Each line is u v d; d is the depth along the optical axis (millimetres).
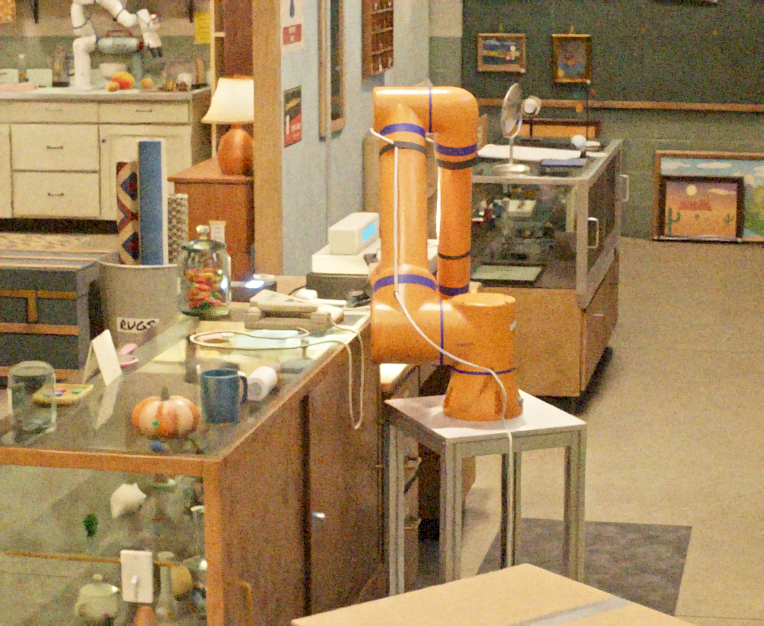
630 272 11483
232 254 9604
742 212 12482
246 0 10616
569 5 12575
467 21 12719
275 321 5021
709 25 12427
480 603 4079
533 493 7087
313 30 9808
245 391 4172
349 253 6348
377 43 11102
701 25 12437
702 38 12451
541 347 8112
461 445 4846
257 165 9234
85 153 12771
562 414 5047
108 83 13035
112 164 12758
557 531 6630
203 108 12836
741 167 12538
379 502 5374
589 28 12577
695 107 12529
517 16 12652
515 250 8785
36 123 12819
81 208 12846
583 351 8103
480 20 12702
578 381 8109
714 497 7017
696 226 12537
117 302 8439
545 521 6741
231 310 5348
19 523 6730
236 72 10700
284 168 9362
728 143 12558
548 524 6708
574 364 8099
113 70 13017
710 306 10476
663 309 10399
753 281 11195
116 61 13236
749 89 12453
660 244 12464
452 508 4875
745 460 7494
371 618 3992
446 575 4894
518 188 9187
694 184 12560
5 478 7276
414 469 5787
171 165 12683
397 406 5136
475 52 12747
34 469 7398
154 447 4414
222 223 9582
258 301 5077
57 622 5774
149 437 3945
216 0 12656
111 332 8507
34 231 13035
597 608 4036
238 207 9554
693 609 5872
